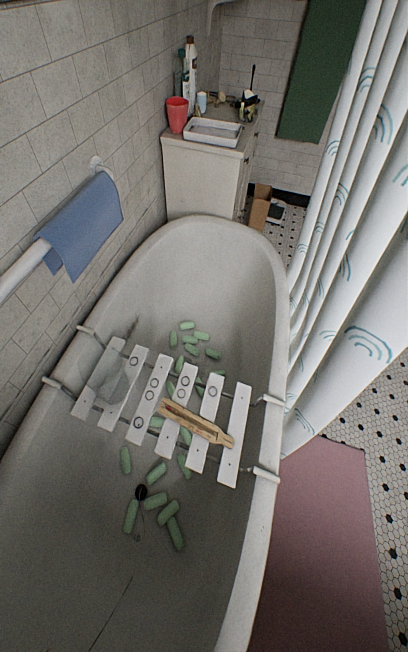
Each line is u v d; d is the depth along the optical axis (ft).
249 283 4.045
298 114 5.647
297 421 1.848
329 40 4.732
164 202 4.512
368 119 1.363
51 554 2.342
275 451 2.083
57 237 1.926
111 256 3.228
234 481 2.105
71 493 2.707
